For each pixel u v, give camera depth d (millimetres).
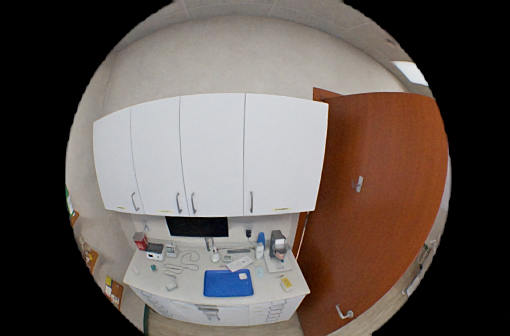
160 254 993
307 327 912
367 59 877
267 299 797
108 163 590
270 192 806
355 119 671
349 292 592
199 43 717
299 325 1070
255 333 995
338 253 801
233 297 800
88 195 592
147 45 595
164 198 725
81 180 496
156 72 731
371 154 583
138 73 686
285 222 1275
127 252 1051
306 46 823
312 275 1095
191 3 339
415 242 273
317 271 1024
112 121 521
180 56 729
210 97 606
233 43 762
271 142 719
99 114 648
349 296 577
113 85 635
